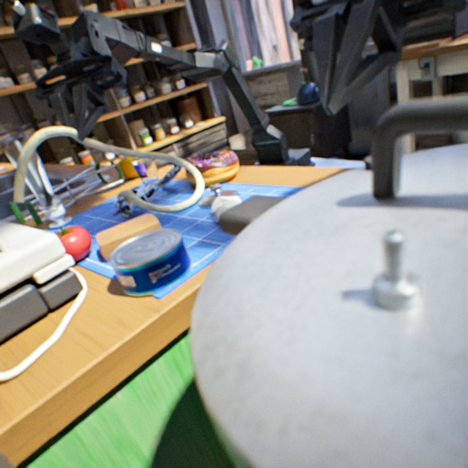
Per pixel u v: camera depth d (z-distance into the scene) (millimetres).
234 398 149
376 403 120
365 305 155
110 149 634
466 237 168
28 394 330
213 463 511
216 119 3460
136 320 390
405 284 145
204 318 198
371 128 3374
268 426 133
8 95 2484
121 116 2856
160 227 544
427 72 2228
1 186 1503
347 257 186
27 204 736
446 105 178
